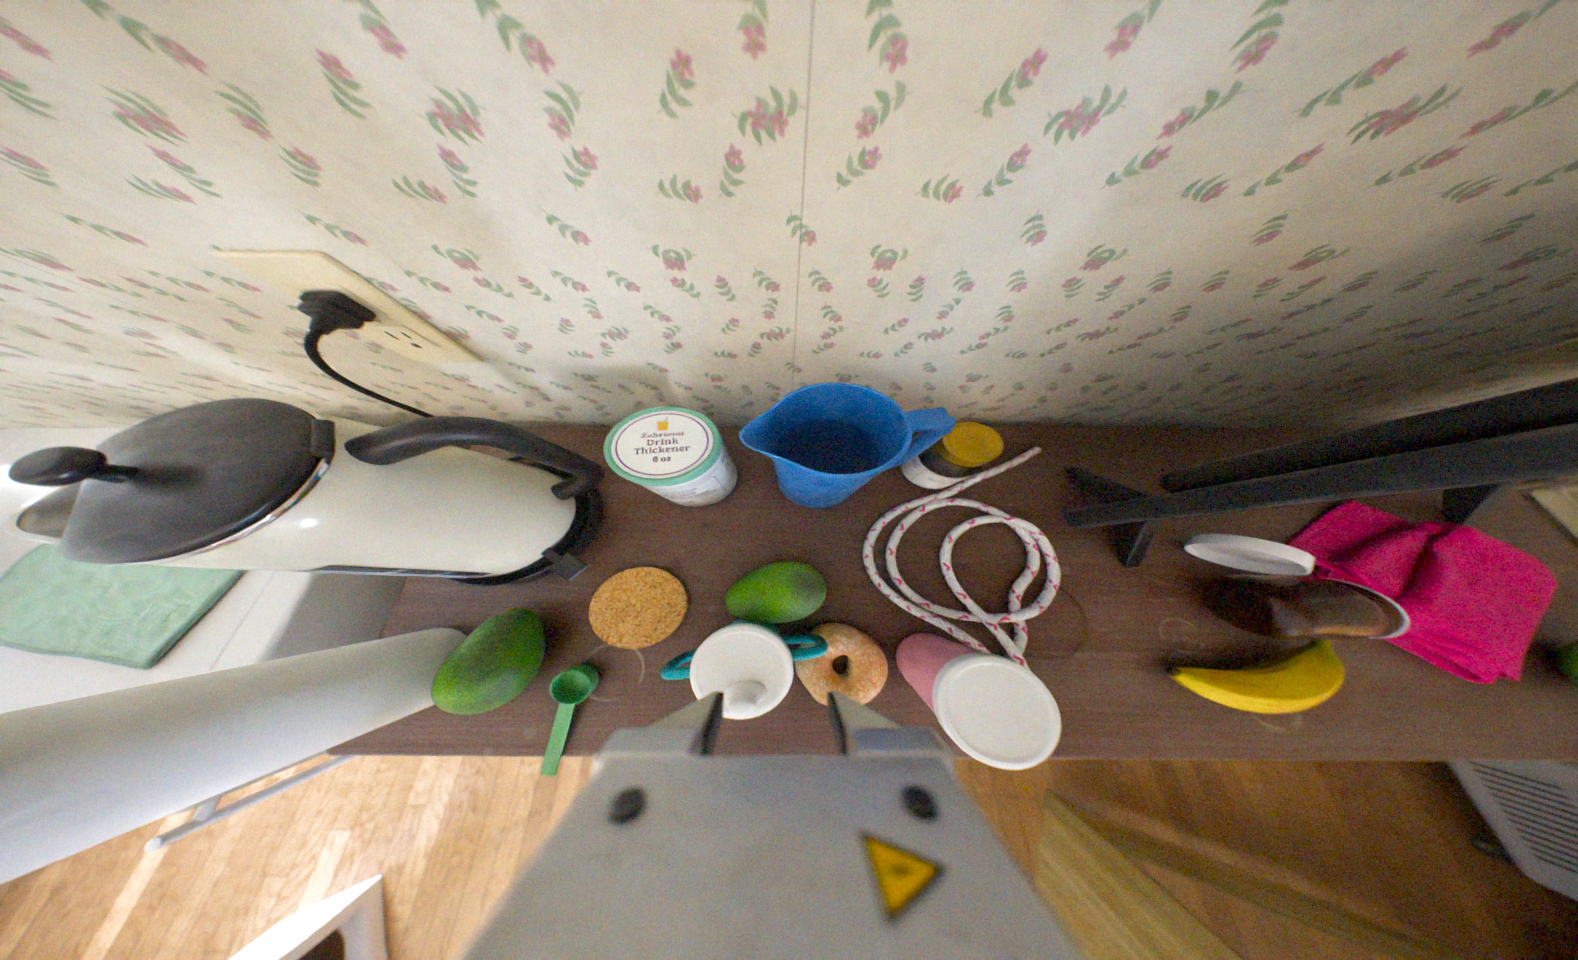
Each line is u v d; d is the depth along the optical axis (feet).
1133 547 1.068
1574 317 0.820
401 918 2.461
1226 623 1.033
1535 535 1.153
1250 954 2.376
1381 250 0.645
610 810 0.179
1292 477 0.584
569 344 0.933
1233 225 0.598
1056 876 2.420
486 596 1.072
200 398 1.254
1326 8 0.363
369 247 0.644
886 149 0.489
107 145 0.486
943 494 1.190
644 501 1.215
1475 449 0.429
